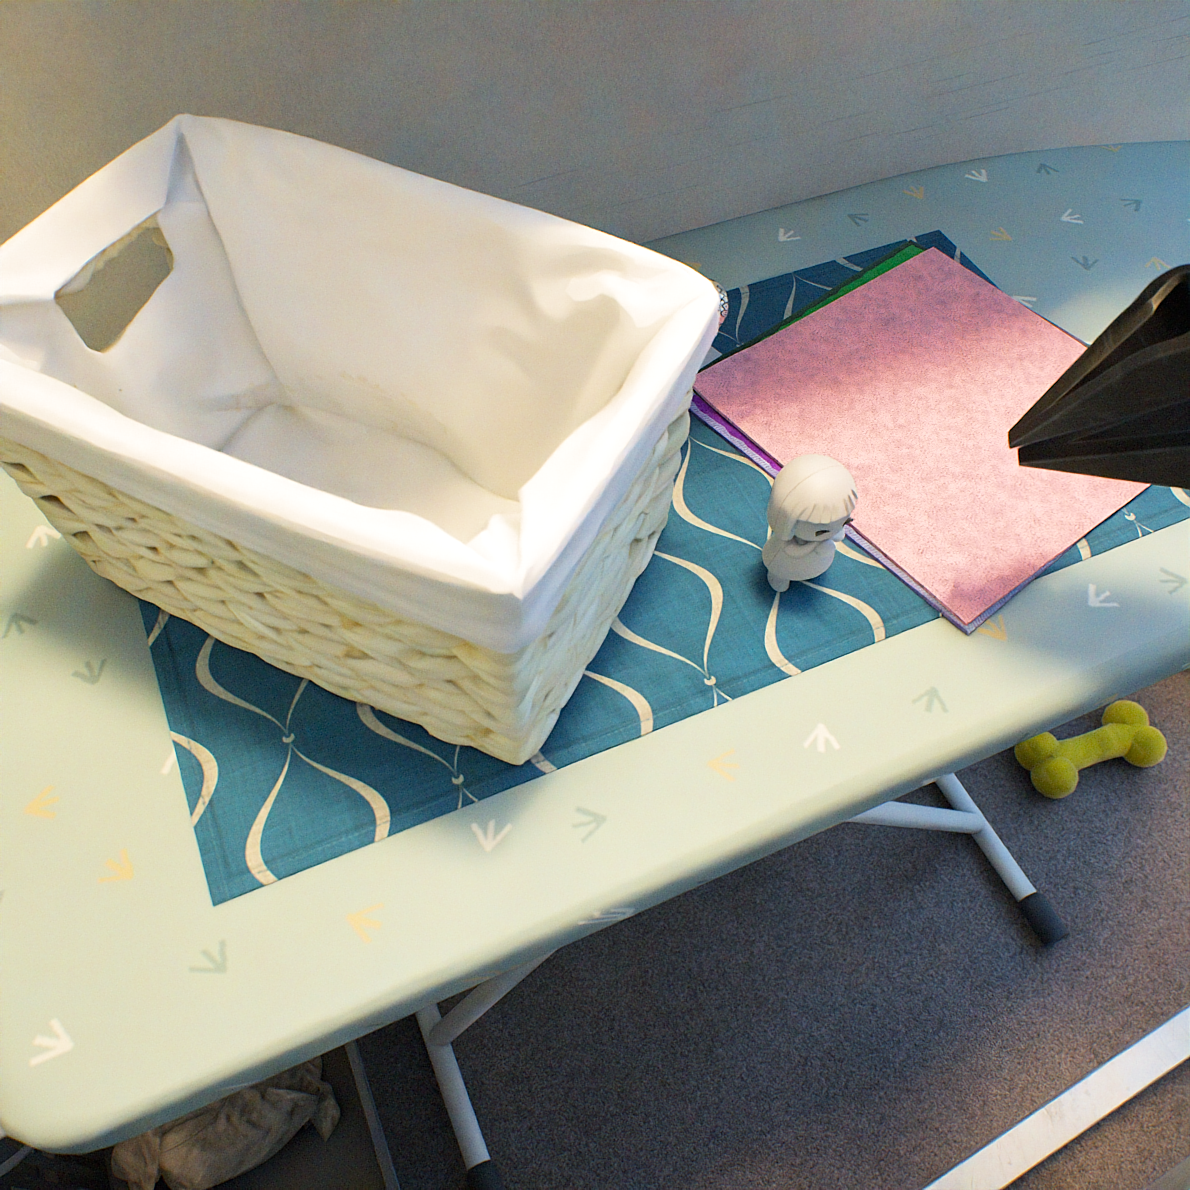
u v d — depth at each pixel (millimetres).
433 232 391
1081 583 466
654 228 640
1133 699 1423
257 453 470
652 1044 1160
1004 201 630
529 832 395
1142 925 1244
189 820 396
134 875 383
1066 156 659
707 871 400
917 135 672
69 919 374
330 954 368
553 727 420
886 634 448
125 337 399
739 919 1241
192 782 404
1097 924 1244
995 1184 964
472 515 457
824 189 674
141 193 395
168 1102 346
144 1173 1013
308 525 299
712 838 395
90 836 392
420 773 407
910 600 458
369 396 449
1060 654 445
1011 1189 1084
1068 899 1261
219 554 356
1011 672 439
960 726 424
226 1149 1031
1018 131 708
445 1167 1087
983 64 650
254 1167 1050
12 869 384
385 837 393
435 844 392
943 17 609
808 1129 1113
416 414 443
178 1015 356
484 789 404
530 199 587
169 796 401
